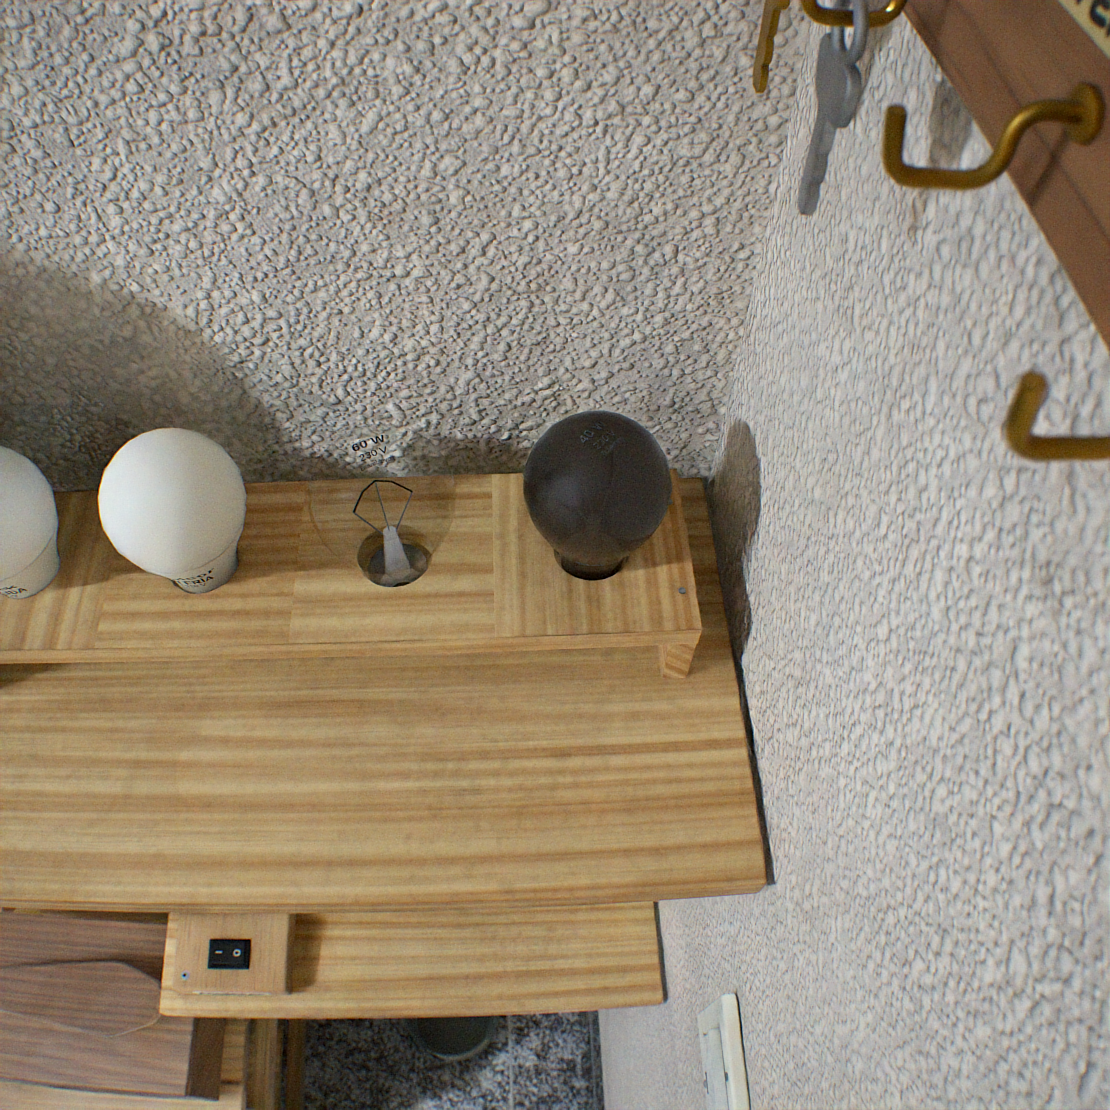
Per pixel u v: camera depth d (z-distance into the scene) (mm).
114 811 391
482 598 402
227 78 299
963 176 139
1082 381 162
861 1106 278
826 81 185
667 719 423
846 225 279
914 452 240
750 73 310
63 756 404
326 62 298
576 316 403
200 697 423
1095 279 134
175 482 346
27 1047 926
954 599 220
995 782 199
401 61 300
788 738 366
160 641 387
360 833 391
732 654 443
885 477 260
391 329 403
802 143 314
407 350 414
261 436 455
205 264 366
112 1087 911
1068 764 170
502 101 316
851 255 276
